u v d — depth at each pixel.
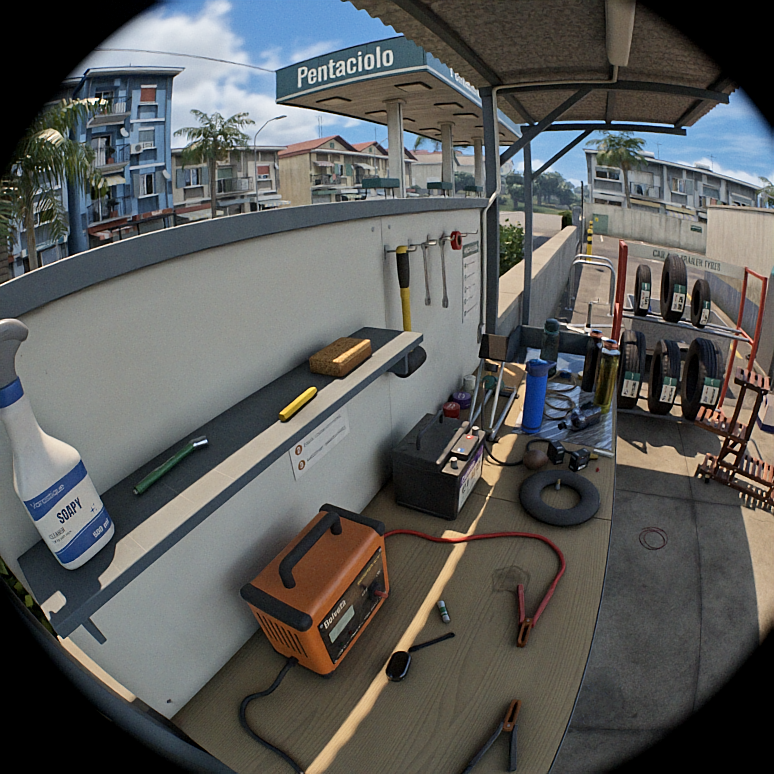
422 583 0.830
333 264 0.780
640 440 2.750
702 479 2.216
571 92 1.531
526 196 2.504
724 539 1.683
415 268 1.120
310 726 0.497
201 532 0.560
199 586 0.555
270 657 0.638
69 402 0.346
